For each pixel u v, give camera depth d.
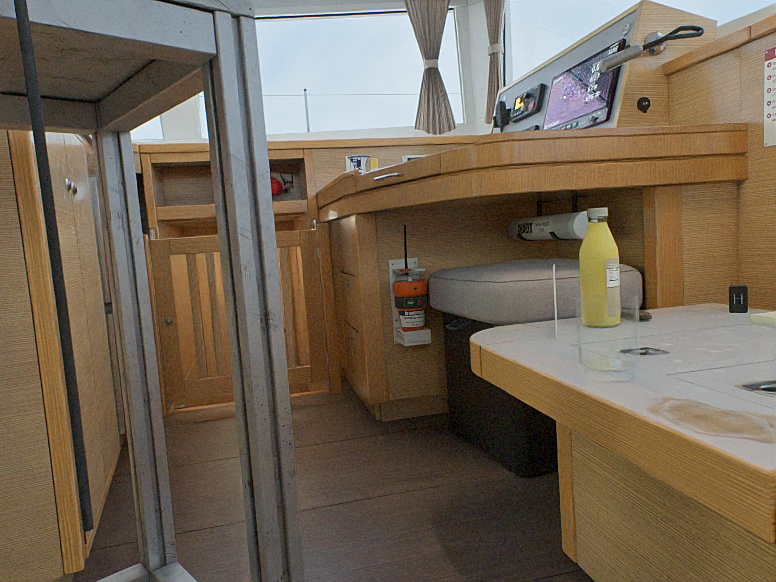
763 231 1.342
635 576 0.824
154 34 0.467
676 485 0.557
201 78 0.566
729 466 0.491
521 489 1.307
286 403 0.555
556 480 1.341
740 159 1.361
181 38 0.481
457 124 2.713
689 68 1.515
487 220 1.836
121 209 0.793
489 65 2.555
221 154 0.530
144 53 0.486
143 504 0.822
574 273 1.336
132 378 0.806
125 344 0.800
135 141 2.587
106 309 1.519
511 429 1.370
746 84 1.354
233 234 0.521
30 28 0.421
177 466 1.597
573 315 1.325
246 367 0.532
